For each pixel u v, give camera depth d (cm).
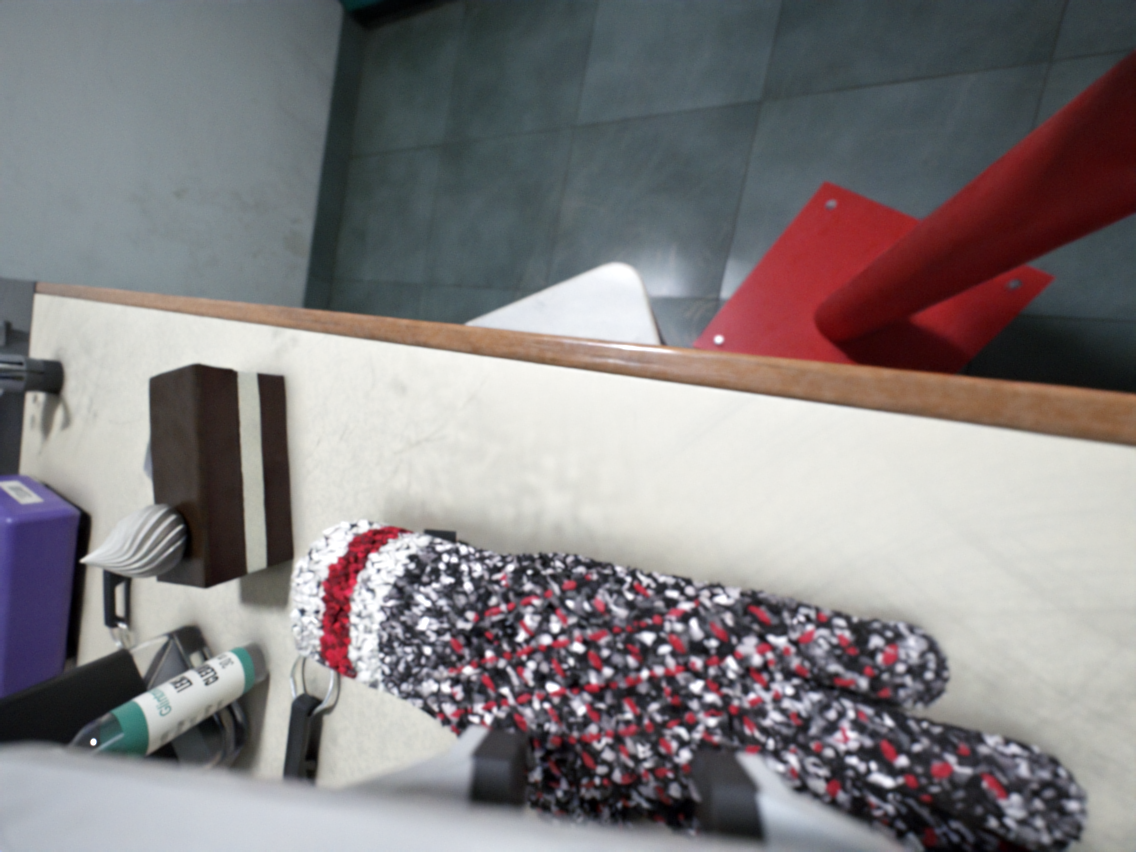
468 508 15.3
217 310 22.9
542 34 109.8
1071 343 66.9
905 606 9.8
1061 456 8.7
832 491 10.4
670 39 95.2
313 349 19.3
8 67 72.9
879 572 10.0
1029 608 8.9
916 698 8.7
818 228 81.2
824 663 9.2
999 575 9.1
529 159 111.2
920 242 47.7
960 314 71.9
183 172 99.9
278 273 127.7
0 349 39.6
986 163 71.5
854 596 10.2
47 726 16.7
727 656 9.6
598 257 102.4
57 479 33.0
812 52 82.9
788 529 10.8
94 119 84.1
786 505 10.9
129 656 20.3
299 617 13.5
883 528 10.0
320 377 19.1
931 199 74.7
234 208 112.2
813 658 9.3
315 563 13.4
